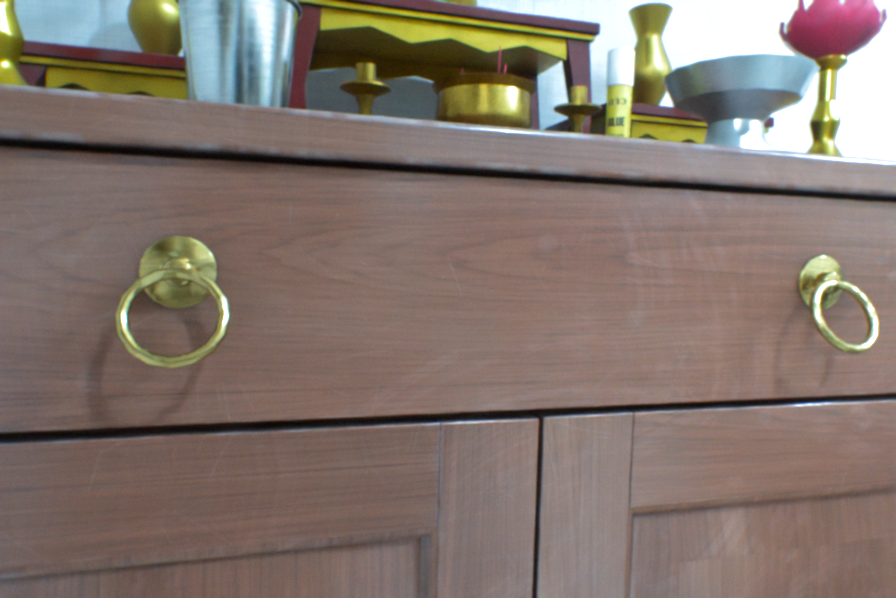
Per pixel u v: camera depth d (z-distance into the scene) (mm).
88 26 733
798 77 516
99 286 358
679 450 472
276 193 381
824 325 463
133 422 368
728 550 494
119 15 741
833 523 524
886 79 1055
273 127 368
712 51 961
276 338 387
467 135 400
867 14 597
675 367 466
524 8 875
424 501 420
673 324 463
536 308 432
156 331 368
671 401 467
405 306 407
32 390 353
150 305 366
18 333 349
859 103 1043
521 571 443
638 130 724
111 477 367
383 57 775
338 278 394
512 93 523
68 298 354
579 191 435
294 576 406
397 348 408
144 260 361
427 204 407
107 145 351
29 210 346
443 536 426
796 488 505
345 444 403
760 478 494
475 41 664
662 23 808
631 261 450
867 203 504
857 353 512
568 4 892
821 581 520
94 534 367
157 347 369
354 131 381
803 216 488
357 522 409
